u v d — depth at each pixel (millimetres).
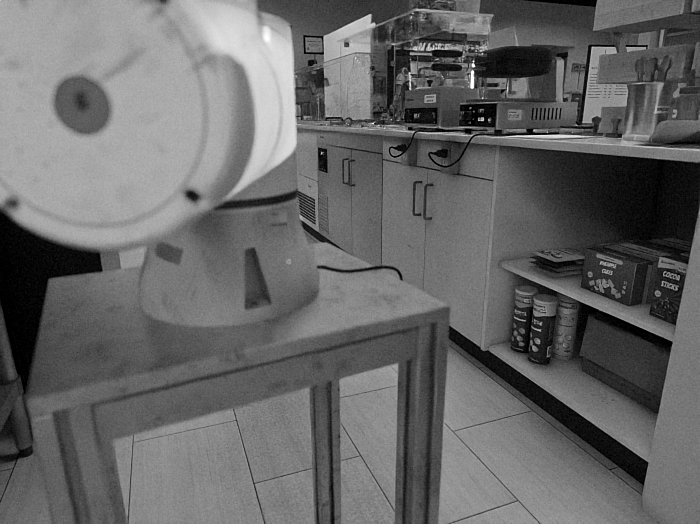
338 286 586
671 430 1115
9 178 262
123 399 390
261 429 1532
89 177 262
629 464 1324
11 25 241
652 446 1189
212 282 472
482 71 1812
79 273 1424
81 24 241
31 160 259
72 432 376
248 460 1395
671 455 1122
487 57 1775
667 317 1211
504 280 1755
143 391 399
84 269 1426
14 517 1201
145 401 399
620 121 1487
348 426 1544
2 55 245
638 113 1351
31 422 361
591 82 3605
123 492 1279
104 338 453
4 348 1316
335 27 7457
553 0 8668
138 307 525
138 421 400
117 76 248
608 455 1388
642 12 1430
